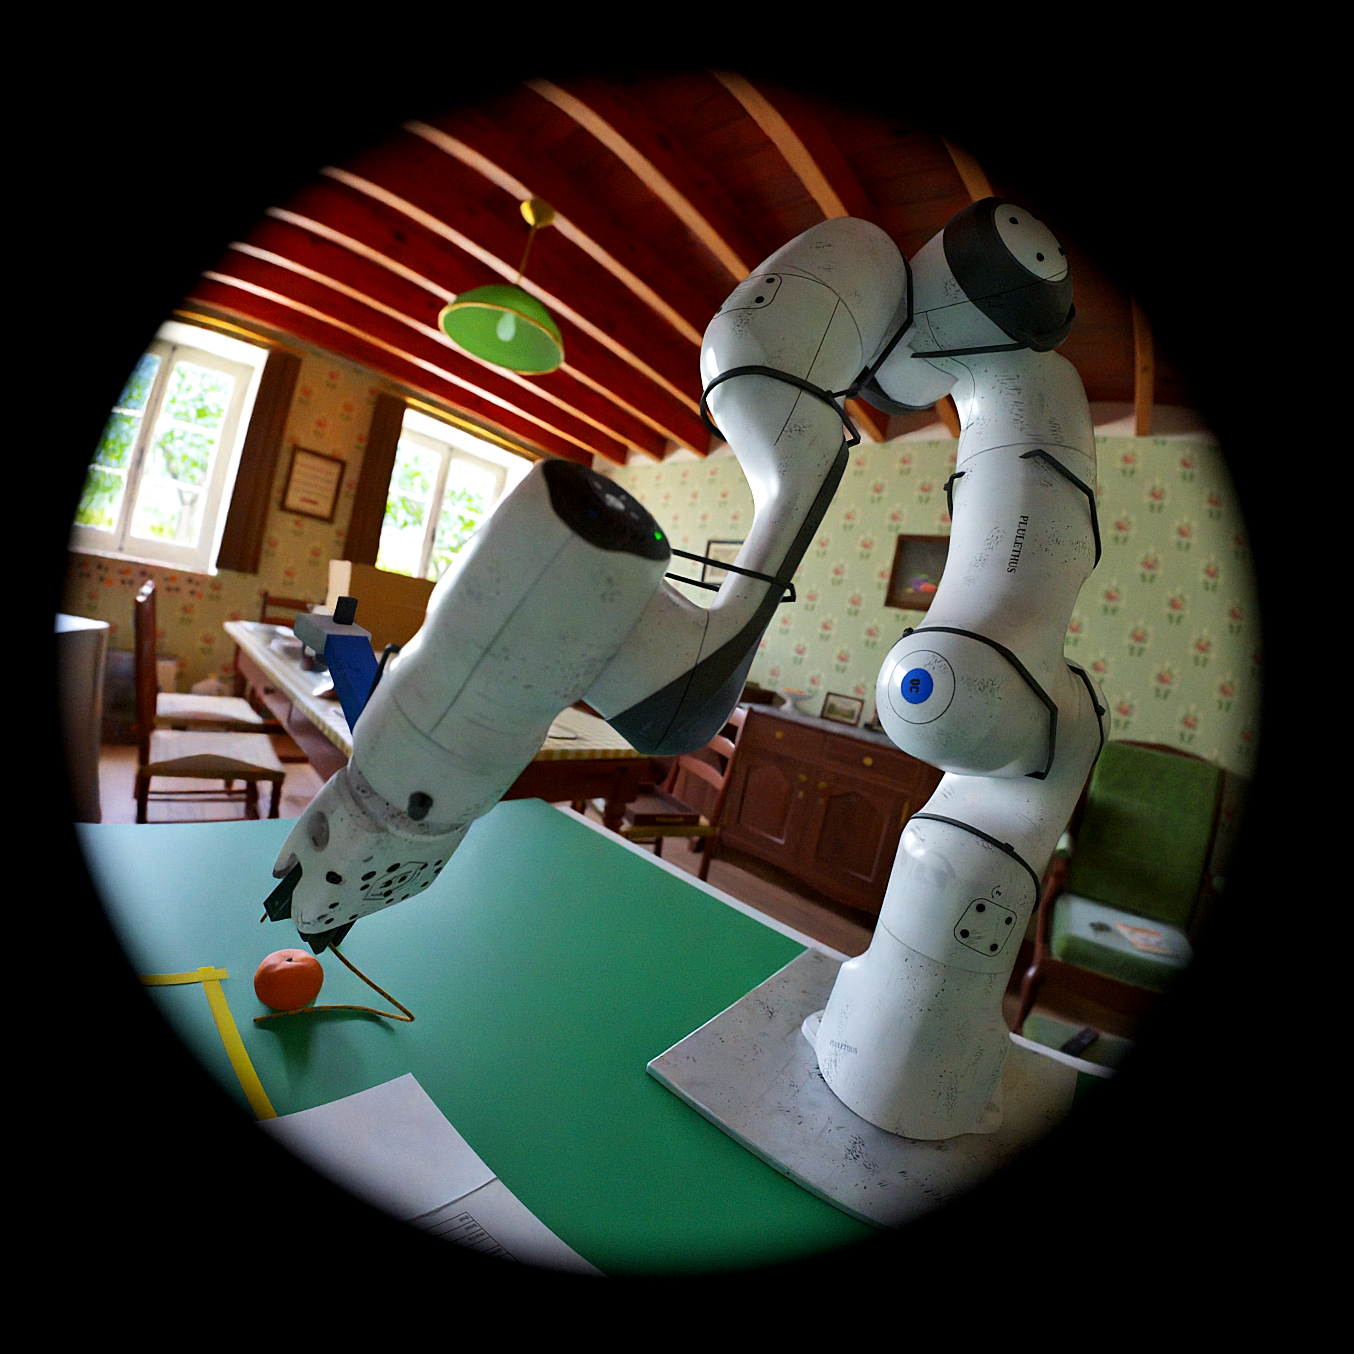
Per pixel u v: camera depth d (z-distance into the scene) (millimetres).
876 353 379
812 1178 303
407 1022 388
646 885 737
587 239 1734
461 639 218
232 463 2938
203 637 2812
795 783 2529
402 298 2413
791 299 317
